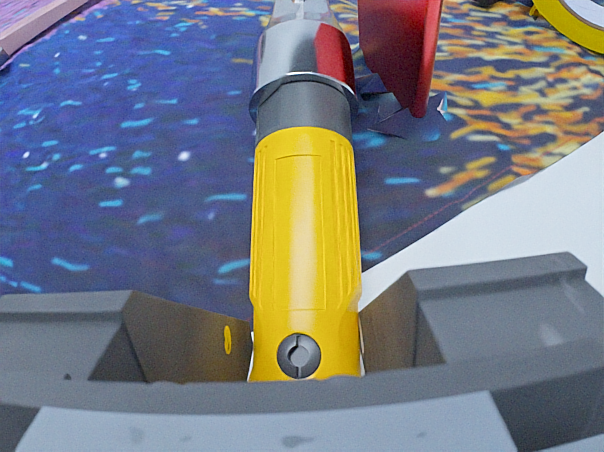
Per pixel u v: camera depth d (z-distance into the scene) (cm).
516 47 21.1
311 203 13.4
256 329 12.9
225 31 25.1
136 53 25.8
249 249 18.0
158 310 6.2
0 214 21.5
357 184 18.6
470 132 18.4
